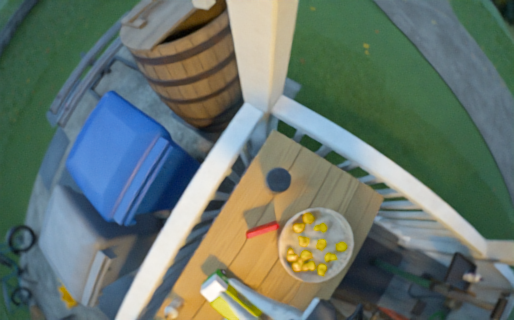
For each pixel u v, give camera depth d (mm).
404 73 1777
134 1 2254
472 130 1606
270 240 620
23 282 1095
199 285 581
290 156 687
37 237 1342
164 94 769
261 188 662
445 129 1608
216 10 805
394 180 608
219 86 784
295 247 602
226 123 1161
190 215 594
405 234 1181
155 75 644
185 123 1319
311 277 554
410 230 1019
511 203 1301
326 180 664
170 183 1013
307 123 663
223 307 462
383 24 1987
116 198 631
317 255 593
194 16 850
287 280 584
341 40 1873
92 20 2251
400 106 1670
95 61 1354
